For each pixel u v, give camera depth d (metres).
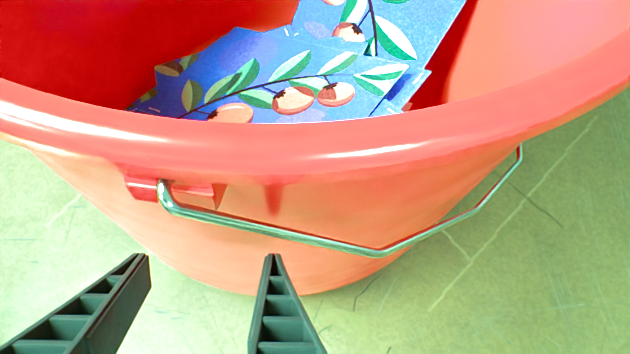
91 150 0.103
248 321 0.354
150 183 0.116
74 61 0.331
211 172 0.104
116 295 0.152
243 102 0.350
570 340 0.357
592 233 0.389
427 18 0.342
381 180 0.143
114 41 0.372
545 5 0.266
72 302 0.147
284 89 0.351
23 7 0.276
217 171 0.104
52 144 0.105
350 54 0.364
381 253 0.165
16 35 0.267
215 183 0.109
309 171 0.105
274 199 0.147
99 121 0.103
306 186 0.138
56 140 0.104
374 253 0.162
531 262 0.378
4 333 0.345
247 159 0.102
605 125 0.427
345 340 0.351
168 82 0.383
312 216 0.164
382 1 0.356
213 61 0.390
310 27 0.397
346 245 0.152
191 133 0.103
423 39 0.349
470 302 0.365
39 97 0.105
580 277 0.375
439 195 0.184
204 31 0.432
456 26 0.360
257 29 0.445
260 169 0.104
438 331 0.356
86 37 0.341
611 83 0.114
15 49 0.263
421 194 0.170
